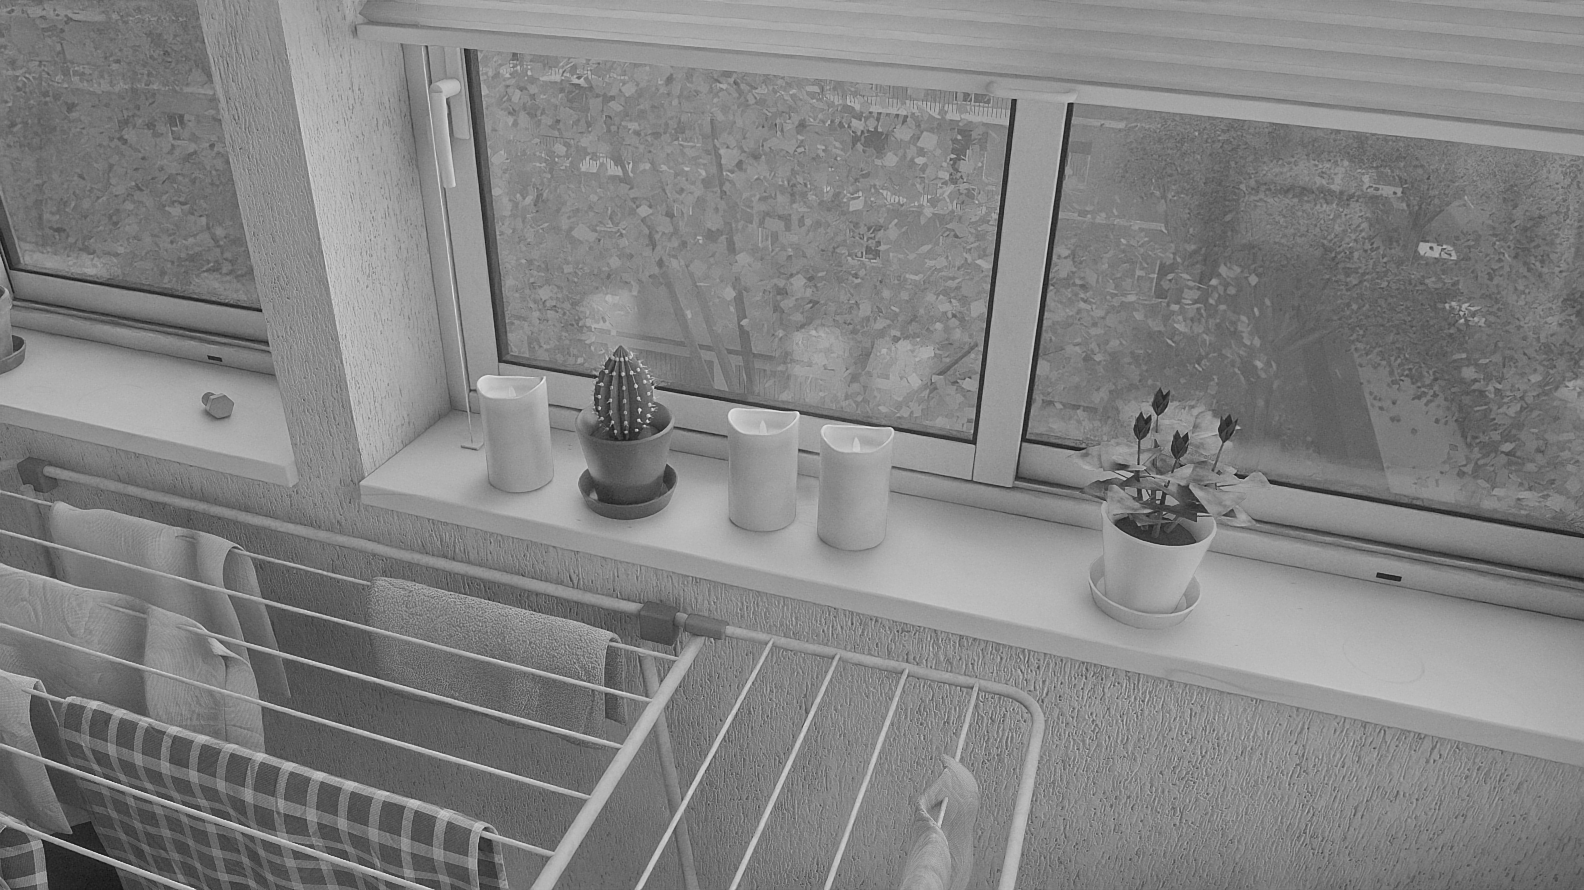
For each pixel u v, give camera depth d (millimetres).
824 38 1022
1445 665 1060
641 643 1301
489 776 1509
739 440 1186
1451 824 1072
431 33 1128
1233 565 1198
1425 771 1054
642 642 1299
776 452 1186
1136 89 947
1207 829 1168
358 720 1545
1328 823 1116
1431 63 881
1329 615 1125
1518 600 1133
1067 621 1109
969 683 1107
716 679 1290
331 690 1532
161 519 1478
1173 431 1091
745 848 1412
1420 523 1158
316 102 1131
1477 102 877
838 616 1190
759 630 1234
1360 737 1059
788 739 1298
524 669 1140
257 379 1531
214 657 1213
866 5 988
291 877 1043
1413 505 1154
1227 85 924
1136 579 1082
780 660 1245
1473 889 1098
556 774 1462
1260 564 1200
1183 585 1088
